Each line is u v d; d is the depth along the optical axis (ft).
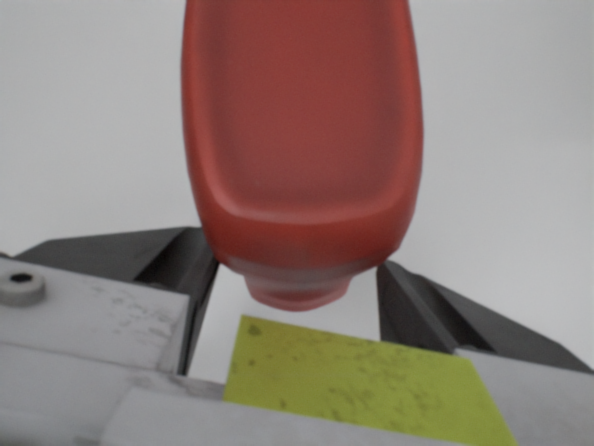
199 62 0.288
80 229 0.812
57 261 0.267
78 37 0.911
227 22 0.300
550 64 0.919
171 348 0.223
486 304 0.794
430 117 0.883
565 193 0.850
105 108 0.873
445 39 0.928
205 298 0.354
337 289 0.543
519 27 0.939
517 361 0.264
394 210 0.268
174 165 0.846
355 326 0.780
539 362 0.283
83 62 0.897
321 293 0.547
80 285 0.235
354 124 0.282
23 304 0.208
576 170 0.862
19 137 0.854
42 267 0.242
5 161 0.841
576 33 0.939
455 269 0.809
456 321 0.346
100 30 0.916
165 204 0.827
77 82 0.885
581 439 0.211
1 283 0.205
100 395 0.167
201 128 0.275
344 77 0.291
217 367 0.759
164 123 0.867
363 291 0.796
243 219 0.263
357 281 0.800
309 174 0.273
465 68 0.912
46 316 0.206
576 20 0.947
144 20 0.924
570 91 0.904
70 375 0.172
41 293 0.214
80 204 0.824
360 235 0.272
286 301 0.557
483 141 0.872
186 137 0.282
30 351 0.179
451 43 0.926
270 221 0.263
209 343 0.768
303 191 0.270
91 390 0.168
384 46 0.297
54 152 0.848
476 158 0.863
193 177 0.277
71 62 0.896
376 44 0.298
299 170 0.273
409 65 0.291
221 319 0.778
